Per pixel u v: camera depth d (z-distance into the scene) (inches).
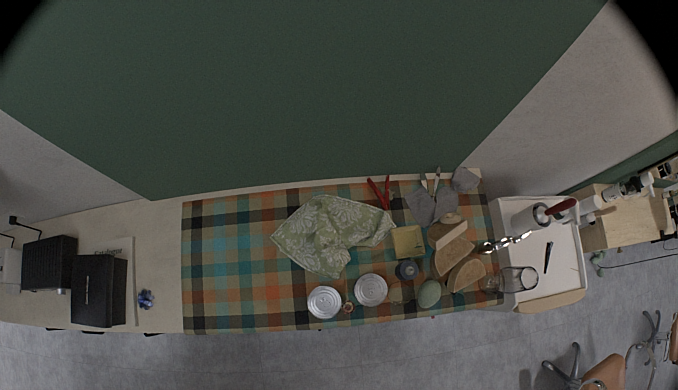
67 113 12.35
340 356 60.67
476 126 20.50
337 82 15.27
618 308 61.23
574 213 24.69
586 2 6.58
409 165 28.07
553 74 13.81
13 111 9.56
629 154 23.94
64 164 18.83
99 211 29.99
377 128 20.79
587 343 59.75
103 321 23.28
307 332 61.65
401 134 21.84
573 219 24.97
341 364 60.35
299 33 11.31
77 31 7.30
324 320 27.69
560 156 26.99
